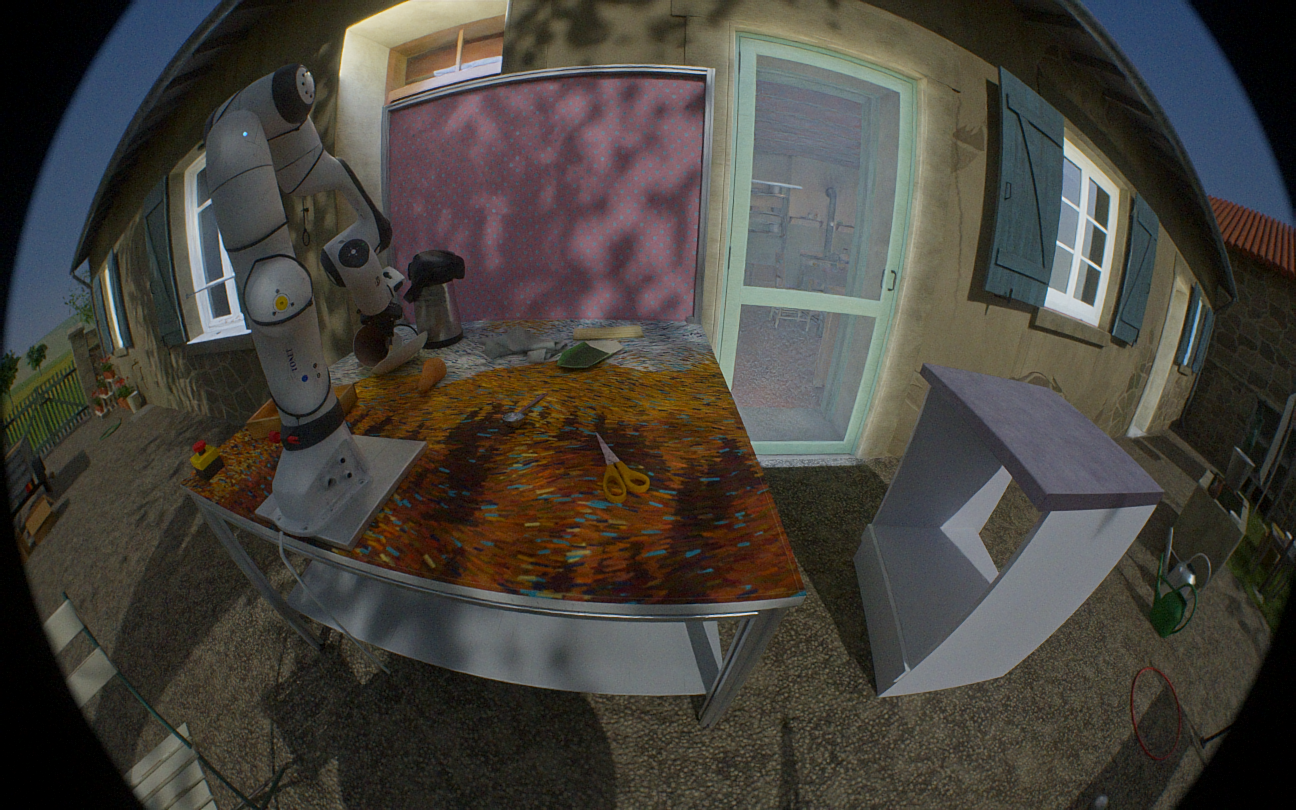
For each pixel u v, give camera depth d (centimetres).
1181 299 125.2
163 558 57.1
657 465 63.2
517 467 60.5
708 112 106.8
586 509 52.8
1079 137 89.6
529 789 53.9
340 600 72.5
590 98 105.5
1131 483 34.5
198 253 132.4
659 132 112.7
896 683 70.1
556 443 67.7
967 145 111.8
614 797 55.1
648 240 131.5
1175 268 105.3
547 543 46.3
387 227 62.0
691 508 53.9
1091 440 51.1
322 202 119.6
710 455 66.3
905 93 106.9
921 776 48.0
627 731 73.0
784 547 46.8
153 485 87.4
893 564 99.9
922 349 161.8
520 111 105.9
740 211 138.0
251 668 50.0
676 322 145.0
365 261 54.3
